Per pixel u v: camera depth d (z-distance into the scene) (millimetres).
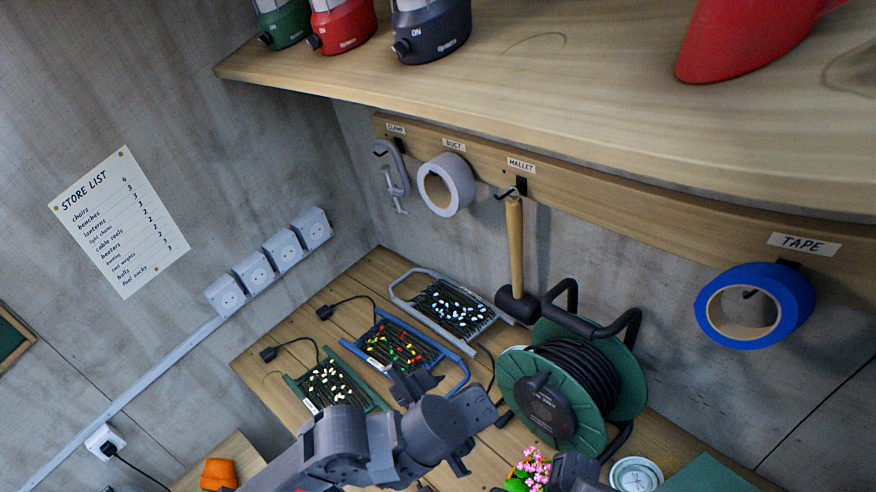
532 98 482
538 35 527
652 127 397
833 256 506
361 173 1251
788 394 659
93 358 1286
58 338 1201
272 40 822
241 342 1484
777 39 361
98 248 1102
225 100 1004
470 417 541
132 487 1537
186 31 883
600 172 669
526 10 561
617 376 794
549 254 890
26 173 924
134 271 1182
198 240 1207
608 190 663
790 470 736
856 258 494
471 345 1175
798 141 334
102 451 1407
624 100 425
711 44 374
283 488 592
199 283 1290
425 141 921
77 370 1286
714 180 361
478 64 552
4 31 764
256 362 1461
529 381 785
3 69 795
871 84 331
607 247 759
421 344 1175
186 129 1011
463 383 1101
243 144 1090
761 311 616
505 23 568
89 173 982
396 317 1312
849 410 611
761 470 783
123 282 1188
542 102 473
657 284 723
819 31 368
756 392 698
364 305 1381
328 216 1329
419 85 585
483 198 935
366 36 700
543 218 837
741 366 691
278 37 812
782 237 527
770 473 771
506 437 1039
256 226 1253
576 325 706
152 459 1619
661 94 409
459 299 1233
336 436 521
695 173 369
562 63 487
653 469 860
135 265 1173
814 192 323
